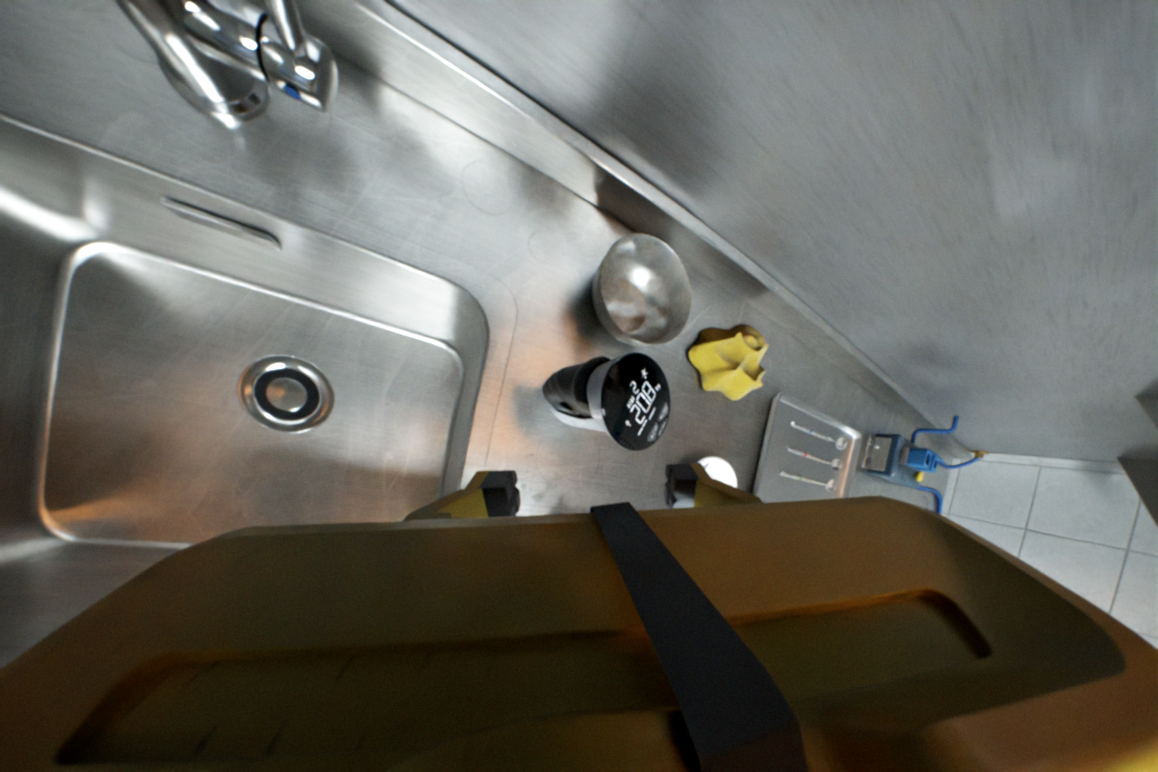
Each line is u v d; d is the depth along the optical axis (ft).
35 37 0.439
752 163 0.794
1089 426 1.770
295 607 0.177
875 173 0.733
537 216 0.930
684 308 1.067
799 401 1.612
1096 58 0.432
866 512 0.288
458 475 0.948
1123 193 0.600
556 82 0.687
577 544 0.241
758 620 0.193
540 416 1.033
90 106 0.486
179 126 0.549
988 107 0.540
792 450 1.678
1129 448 1.914
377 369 1.283
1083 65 0.444
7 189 0.624
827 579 0.215
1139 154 0.528
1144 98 0.454
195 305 0.978
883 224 0.872
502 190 0.871
